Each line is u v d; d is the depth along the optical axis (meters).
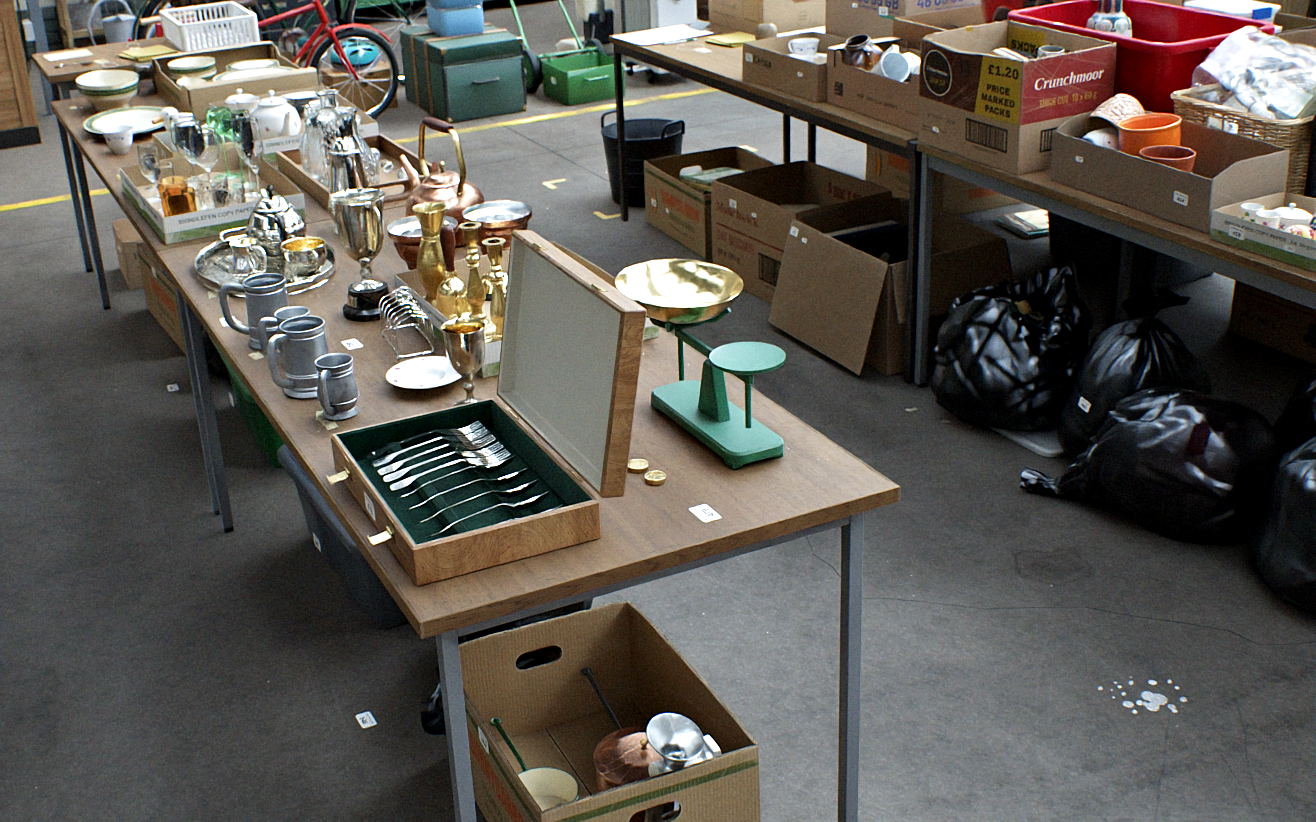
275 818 2.845
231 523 3.858
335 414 2.672
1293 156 3.463
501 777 2.612
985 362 4.007
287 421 2.686
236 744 3.059
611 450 2.196
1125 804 2.740
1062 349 3.990
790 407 4.339
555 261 2.331
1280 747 2.858
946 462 3.977
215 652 3.367
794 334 4.747
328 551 3.624
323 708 3.152
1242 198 3.348
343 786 2.918
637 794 2.502
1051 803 2.754
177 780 2.965
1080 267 5.217
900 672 3.146
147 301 5.351
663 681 2.916
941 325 4.511
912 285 4.316
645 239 5.763
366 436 2.495
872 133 4.310
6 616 3.558
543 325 2.445
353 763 2.980
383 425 2.502
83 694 3.250
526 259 2.494
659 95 7.836
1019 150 3.791
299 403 2.754
